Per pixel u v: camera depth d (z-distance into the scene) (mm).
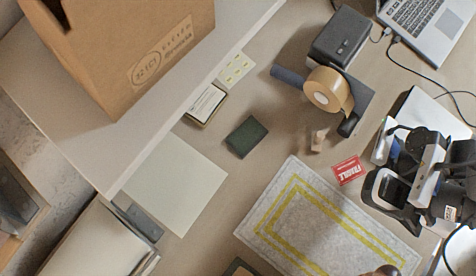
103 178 443
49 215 898
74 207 987
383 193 736
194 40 488
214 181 1013
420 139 746
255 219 984
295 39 1153
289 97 1092
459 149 747
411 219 636
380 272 755
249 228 976
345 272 944
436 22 1174
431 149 607
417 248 965
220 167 1026
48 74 485
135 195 997
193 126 1060
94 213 812
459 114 1090
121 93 435
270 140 1052
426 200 587
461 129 1033
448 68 1140
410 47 1158
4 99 578
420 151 734
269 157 1037
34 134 696
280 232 974
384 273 750
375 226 982
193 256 953
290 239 969
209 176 1017
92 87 399
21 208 583
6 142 636
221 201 998
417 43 1144
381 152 796
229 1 523
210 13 475
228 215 988
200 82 483
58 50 414
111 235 788
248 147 1031
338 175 1024
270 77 1111
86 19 318
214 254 956
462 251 1024
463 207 608
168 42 444
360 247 964
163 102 474
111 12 338
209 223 980
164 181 1010
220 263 949
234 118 1070
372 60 1138
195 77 485
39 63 490
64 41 336
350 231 977
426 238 974
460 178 724
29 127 673
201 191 1005
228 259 953
